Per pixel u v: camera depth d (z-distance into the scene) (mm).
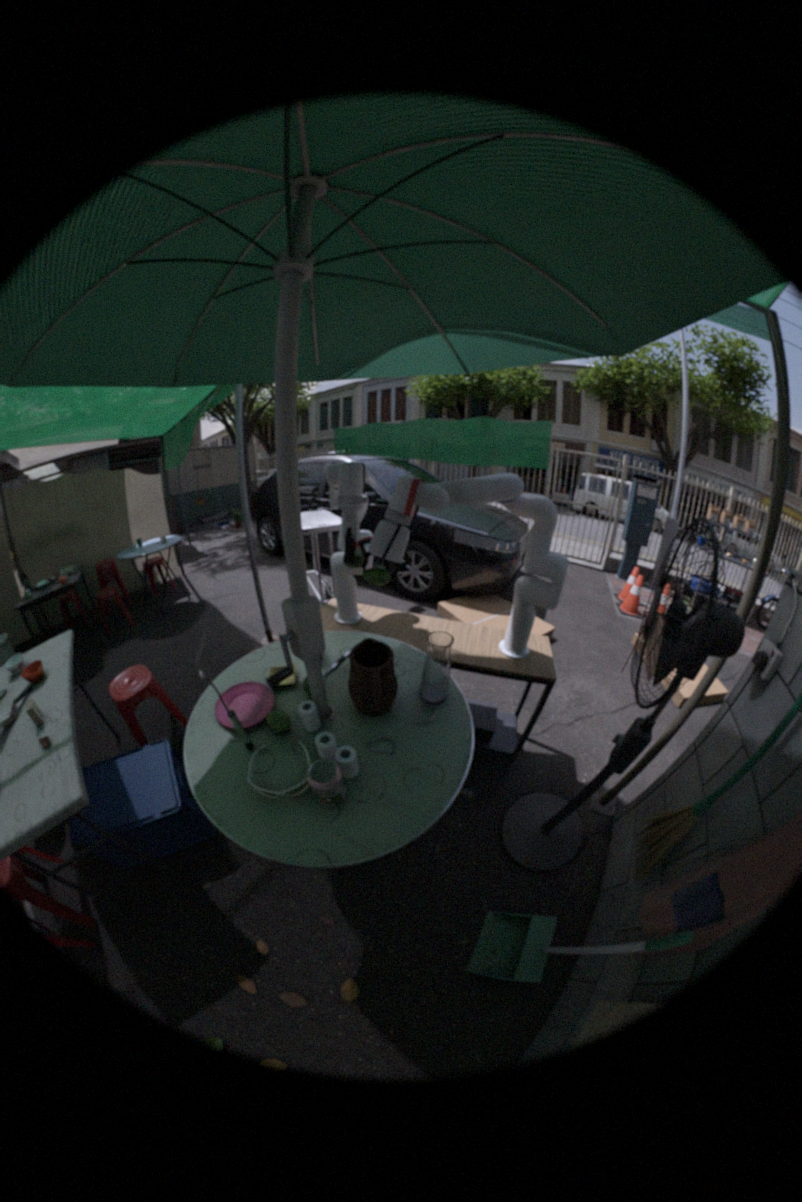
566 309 394
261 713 644
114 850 408
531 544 861
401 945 444
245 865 669
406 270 428
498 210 175
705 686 522
